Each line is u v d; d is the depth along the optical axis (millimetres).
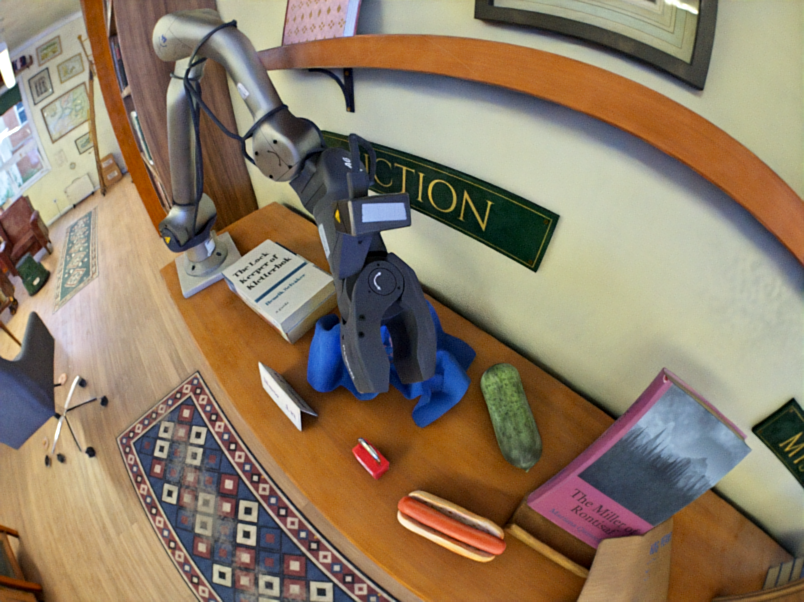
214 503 978
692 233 181
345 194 306
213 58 227
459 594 217
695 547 166
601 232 262
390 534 271
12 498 539
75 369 1339
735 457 106
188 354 1496
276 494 1042
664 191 186
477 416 367
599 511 208
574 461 231
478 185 336
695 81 99
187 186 405
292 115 295
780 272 105
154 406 1256
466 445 342
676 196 179
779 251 101
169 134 318
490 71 170
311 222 712
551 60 135
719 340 191
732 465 107
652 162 182
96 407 1192
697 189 158
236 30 212
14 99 1293
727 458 112
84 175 3201
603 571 163
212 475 1064
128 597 534
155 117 507
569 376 403
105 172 3477
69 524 665
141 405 1253
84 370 1346
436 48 183
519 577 222
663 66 113
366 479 316
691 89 113
